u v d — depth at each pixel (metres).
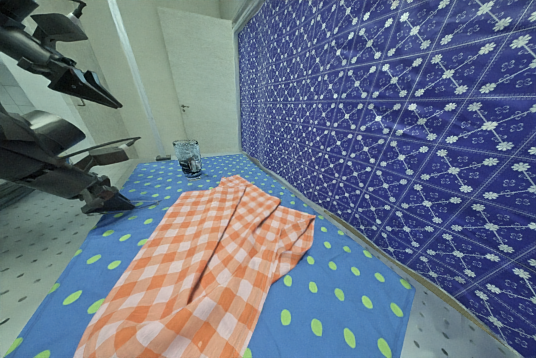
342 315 0.190
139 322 0.160
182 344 0.148
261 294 0.194
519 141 0.151
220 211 0.348
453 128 0.186
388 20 0.220
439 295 0.488
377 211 0.292
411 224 0.243
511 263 0.172
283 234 0.303
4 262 0.210
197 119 2.065
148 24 1.582
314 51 0.339
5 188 0.335
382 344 0.169
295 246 0.283
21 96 1.138
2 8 0.214
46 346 0.144
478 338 0.183
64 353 0.141
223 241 0.277
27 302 0.173
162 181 0.470
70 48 1.083
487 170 0.171
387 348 0.166
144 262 0.226
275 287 0.213
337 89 0.304
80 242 0.249
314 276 0.234
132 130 1.867
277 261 0.227
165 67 1.804
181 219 0.319
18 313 0.164
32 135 0.194
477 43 0.162
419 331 0.184
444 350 0.171
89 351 0.137
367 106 0.268
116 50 1.528
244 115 0.801
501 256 0.178
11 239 0.242
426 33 0.193
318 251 0.279
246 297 0.187
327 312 0.192
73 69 0.257
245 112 0.782
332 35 0.293
